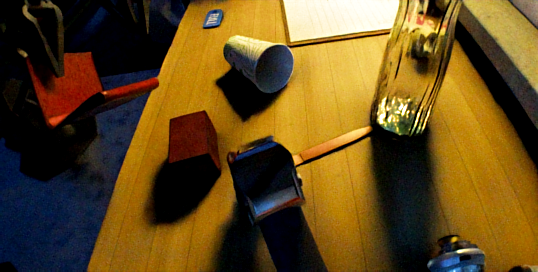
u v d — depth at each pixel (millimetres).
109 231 339
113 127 657
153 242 326
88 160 601
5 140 664
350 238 307
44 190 560
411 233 302
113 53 2270
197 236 326
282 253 228
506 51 368
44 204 538
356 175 354
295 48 537
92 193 545
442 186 332
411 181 341
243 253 309
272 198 222
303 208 335
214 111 453
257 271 295
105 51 2310
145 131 442
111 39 2429
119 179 389
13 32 271
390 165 358
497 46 384
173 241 325
